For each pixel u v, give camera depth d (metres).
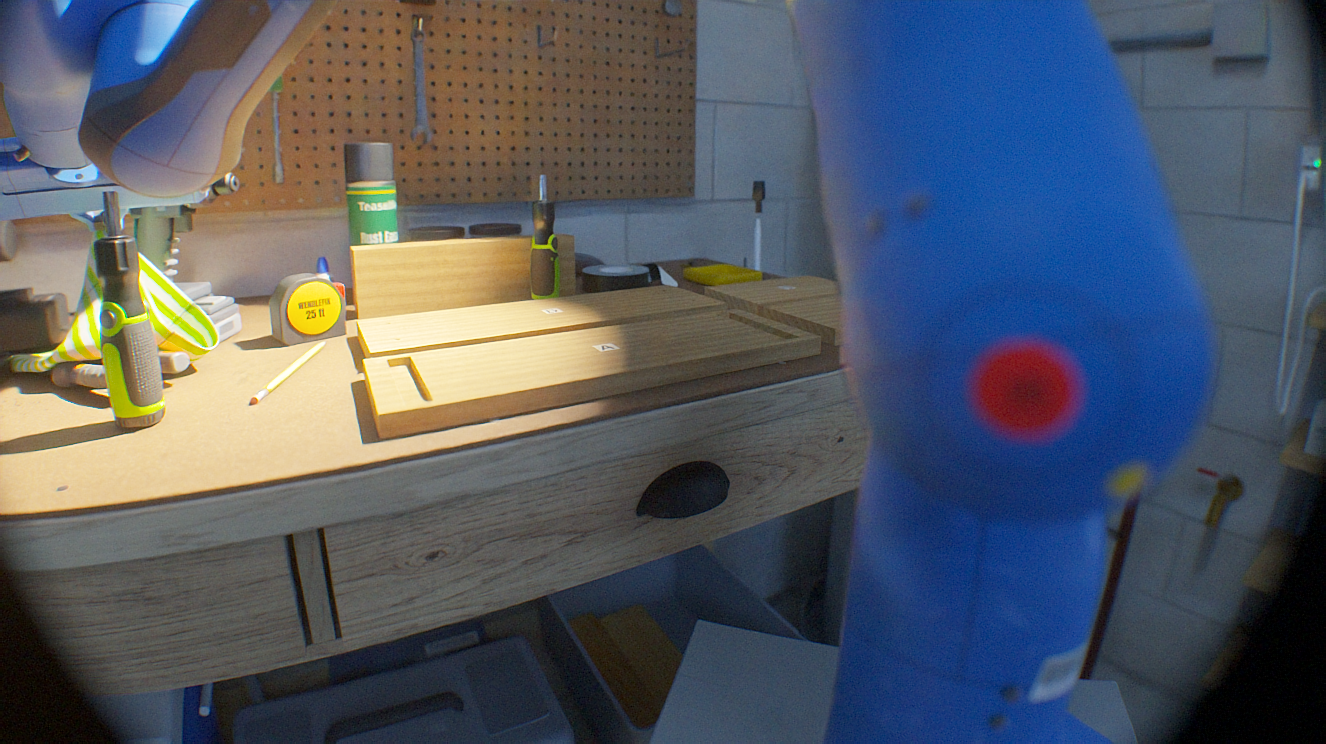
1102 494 0.143
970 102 0.180
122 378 0.410
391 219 0.846
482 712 0.712
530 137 1.049
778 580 1.547
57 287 0.767
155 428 0.428
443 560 0.476
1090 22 0.195
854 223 0.201
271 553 0.412
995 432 0.144
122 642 0.365
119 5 0.367
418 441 0.427
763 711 0.416
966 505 0.164
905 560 0.247
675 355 0.562
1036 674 0.220
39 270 0.752
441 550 0.474
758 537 1.487
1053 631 0.217
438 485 0.420
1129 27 1.145
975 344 0.145
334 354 0.621
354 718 0.689
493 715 0.708
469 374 0.510
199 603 0.391
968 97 0.181
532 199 1.066
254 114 0.846
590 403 0.498
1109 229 0.139
